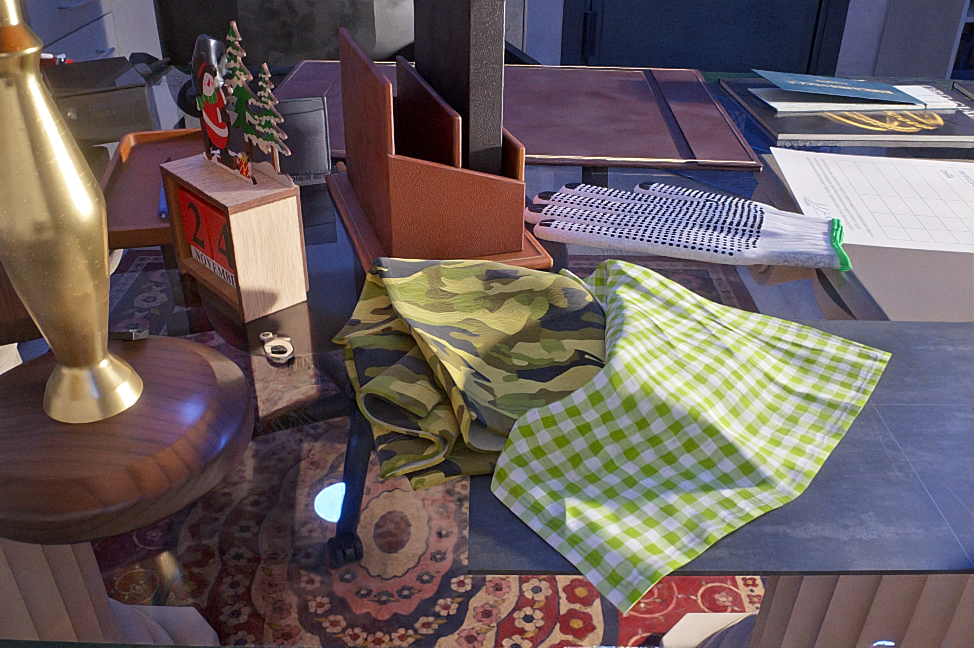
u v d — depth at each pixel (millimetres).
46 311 377
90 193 367
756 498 403
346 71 657
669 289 540
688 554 372
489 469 414
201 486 400
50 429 399
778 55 3379
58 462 383
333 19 1463
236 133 725
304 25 1449
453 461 418
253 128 539
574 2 3275
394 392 435
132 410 413
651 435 417
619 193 706
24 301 377
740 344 496
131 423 406
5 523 369
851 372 496
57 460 384
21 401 419
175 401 423
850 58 3386
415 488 410
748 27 3324
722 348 482
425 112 624
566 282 517
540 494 396
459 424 419
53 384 407
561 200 694
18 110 338
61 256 363
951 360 511
